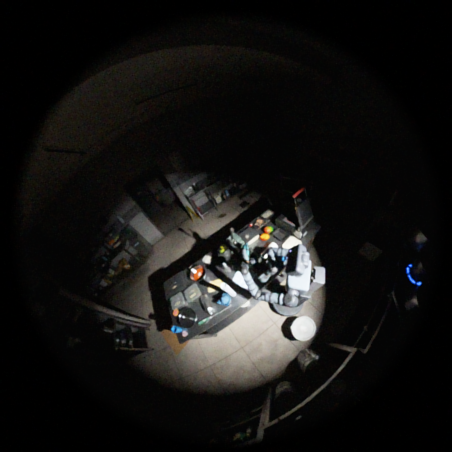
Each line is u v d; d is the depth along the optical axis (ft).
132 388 2.554
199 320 3.146
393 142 3.134
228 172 12.677
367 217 5.704
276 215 5.263
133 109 3.896
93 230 7.758
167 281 4.349
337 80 3.456
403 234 2.074
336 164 8.512
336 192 8.571
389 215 2.819
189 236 11.089
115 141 5.919
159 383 3.015
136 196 14.763
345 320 3.115
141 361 3.983
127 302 7.614
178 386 2.933
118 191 7.983
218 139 10.495
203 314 3.264
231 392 2.558
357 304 3.248
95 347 2.498
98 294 8.544
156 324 5.798
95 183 6.415
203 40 1.021
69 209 5.568
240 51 1.613
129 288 8.737
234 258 4.317
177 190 11.154
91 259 8.463
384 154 4.324
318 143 9.421
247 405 1.986
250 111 10.130
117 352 3.296
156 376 3.321
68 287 6.082
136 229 10.520
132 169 7.879
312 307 4.225
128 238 9.670
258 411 1.560
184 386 2.936
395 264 2.151
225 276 4.032
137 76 1.380
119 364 3.685
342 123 5.960
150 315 6.354
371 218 4.843
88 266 8.423
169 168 9.668
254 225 5.235
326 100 5.550
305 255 1.827
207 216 12.440
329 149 8.810
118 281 9.962
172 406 2.059
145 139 7.232
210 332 4.390
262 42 1.363
